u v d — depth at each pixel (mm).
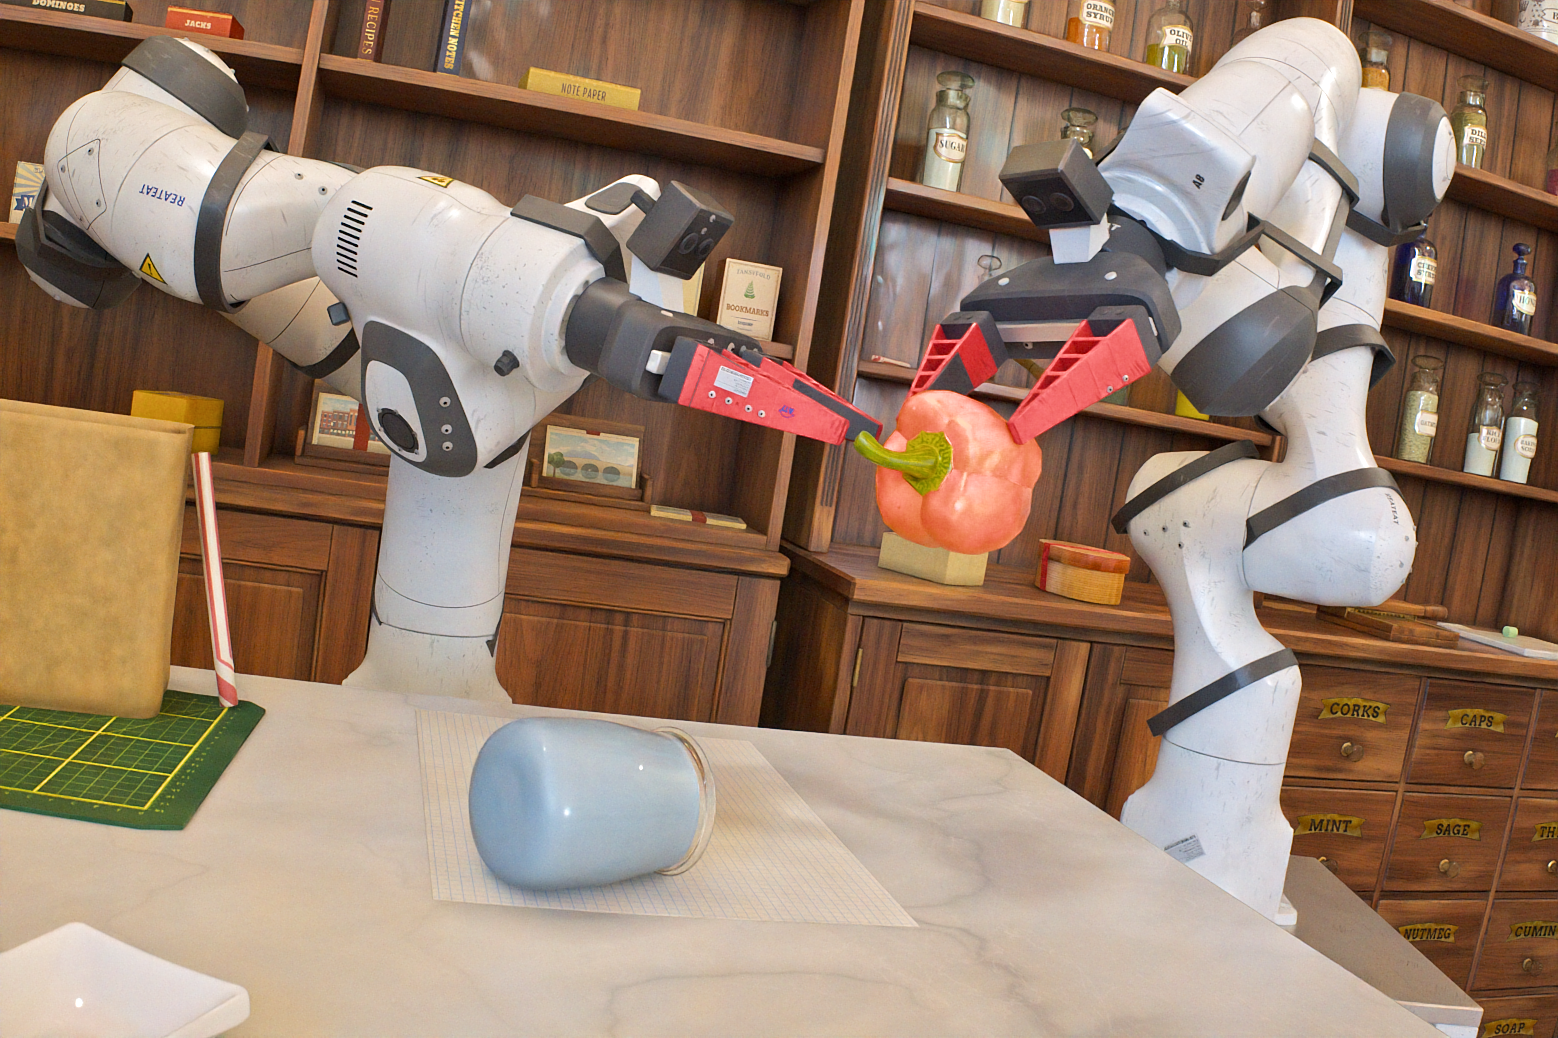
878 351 2263
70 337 1924
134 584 682
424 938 502
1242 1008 553
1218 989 572
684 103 2132
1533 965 2325
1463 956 2269
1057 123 2302
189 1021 369
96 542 674
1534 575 2618
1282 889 1159
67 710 678
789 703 2061
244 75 1882
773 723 2124
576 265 719
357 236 748
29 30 1701
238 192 846
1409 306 2332
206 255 843
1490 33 2351
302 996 437
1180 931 641
